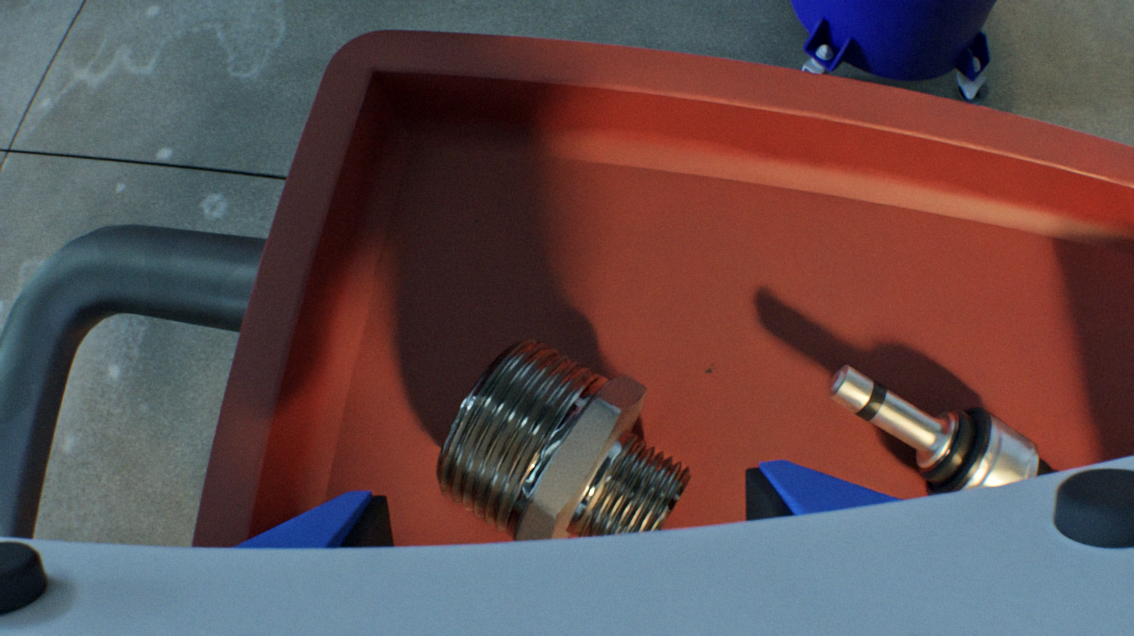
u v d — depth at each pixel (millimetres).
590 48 169
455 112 184
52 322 167
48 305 166
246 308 164
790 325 169
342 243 171
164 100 1182
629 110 172
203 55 1206
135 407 1013
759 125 169
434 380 170
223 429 146
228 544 138
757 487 97
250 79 1179
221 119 1158
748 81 164
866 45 1007
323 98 169
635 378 168
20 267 1101
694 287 173
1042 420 159
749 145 177
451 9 1195
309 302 158
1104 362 162
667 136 179
